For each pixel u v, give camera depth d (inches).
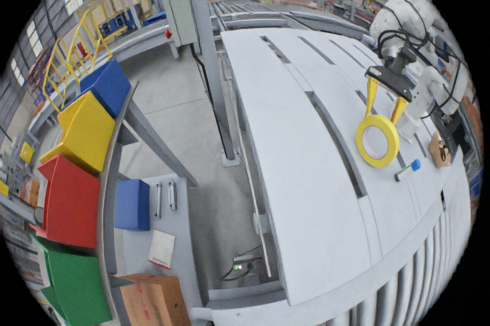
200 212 40.64
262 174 12.38
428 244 8.63
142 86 75.18
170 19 12.56
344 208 10.24
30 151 54.93
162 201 33.76
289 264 8.82
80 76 62.35
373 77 8.83
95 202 8.77
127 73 90.31
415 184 9.54
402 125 11.98
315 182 11.61
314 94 16.96
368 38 37.72
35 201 38.06
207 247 35.86
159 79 75.91
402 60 5.10
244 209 40.31
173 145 52.17
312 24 70.69
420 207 8.06
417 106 8.94
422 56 17.78
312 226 9.98
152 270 25.49
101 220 8.32
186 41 15.80
